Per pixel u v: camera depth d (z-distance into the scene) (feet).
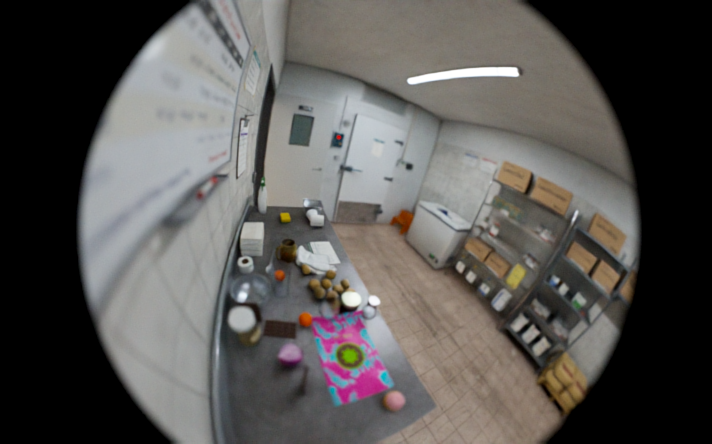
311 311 2.116
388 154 10.003
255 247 2.622
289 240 2.835
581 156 3.063
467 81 4.053
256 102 2.863
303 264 2.672
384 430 0.972
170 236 0.733
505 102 3.995
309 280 2.593
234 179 2.399
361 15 2.276
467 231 8.283
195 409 0.430
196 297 1.032
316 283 2.427
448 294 7.401
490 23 1.228
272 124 6.168
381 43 3.505
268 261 2.681
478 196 8.465
